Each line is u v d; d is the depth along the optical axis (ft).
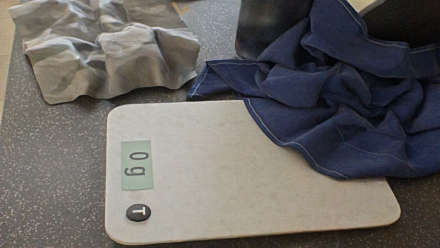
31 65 1.653
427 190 1.350
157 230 1.148
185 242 1.189
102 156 1.375
